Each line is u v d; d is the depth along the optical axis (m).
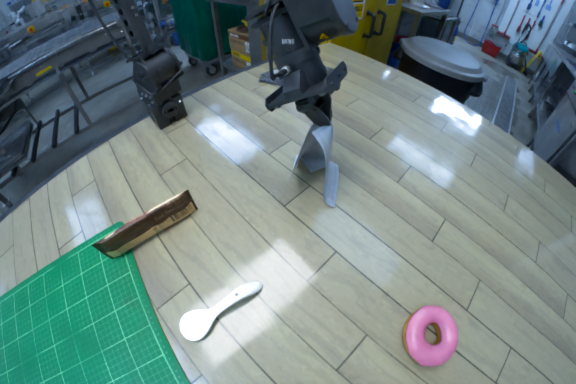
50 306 0.278
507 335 0.279
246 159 0.492
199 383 0.253
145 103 0.517
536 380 0.221
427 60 1.045
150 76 0.418
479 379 0.244
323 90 0.252
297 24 0.225
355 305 0.327
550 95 2.384
